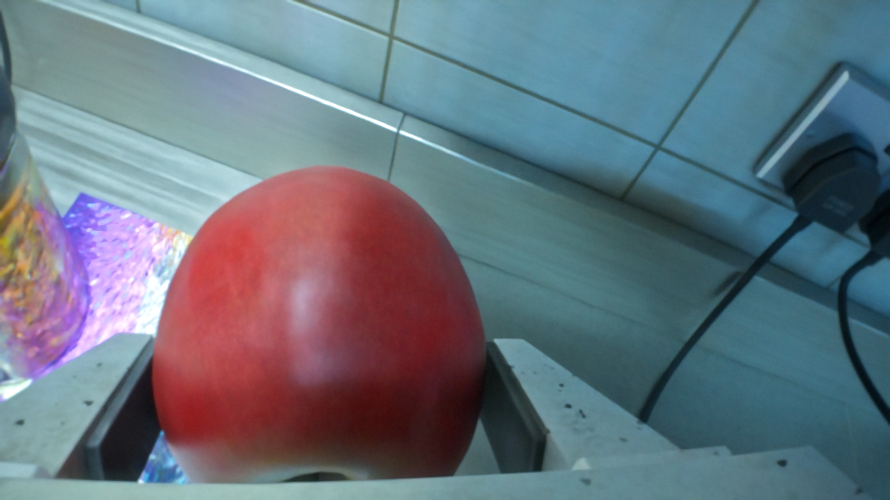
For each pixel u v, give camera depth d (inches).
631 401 16.79
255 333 2.77
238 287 2.88
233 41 14.76
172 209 16.03
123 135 16.95
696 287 16.49
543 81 13.53
